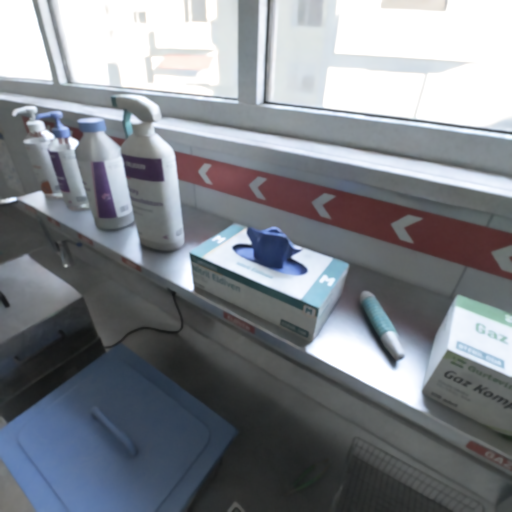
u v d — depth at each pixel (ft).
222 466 2.201
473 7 1.373
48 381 2.383
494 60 1.415
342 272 1.417
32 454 1.742
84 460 1.734
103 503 1.564
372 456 2.300
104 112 2.693
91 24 2.810
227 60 2.200
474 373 0.963
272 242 1.405
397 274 1.749
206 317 3.093
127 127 1.617
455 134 1.533
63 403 2.022
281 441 2.372
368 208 1.666
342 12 1.674
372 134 1.758
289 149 1.718
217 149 1.969
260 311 1.412
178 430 1.913
